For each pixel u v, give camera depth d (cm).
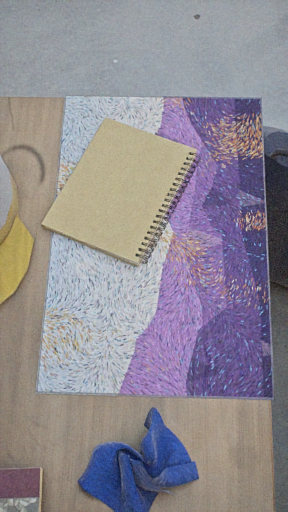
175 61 195.8
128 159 95.5
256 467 79.6
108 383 83.8
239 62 195.2
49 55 197.5
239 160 96.4
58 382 84.0
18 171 96.4
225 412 82.2
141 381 83.9
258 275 89.3
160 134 98.4
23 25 202.2
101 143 96.8
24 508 75.8
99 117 99.8
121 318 87.2
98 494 78.3
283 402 155.8
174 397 83.1
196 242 91.4
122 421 82.0
